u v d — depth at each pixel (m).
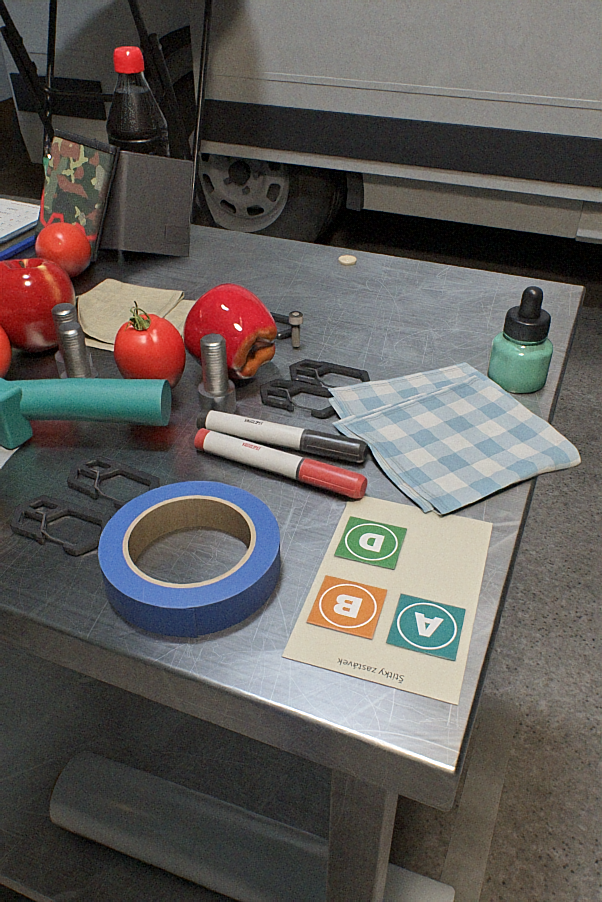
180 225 0.867
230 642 0.443
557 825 1.220
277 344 0.719
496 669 1.457
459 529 0.516
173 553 0.501
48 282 0.663
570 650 1.492
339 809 0.524
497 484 0.544
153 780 0.975
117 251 0.895
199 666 0.430
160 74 1.928
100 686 1.190
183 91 2.570
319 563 0.493
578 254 3.013
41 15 2.595
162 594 0.439
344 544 0.503
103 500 0.543
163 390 0.575
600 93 2.016
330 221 2.778
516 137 2.144
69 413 0.579
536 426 0.602
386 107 2.246
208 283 0.825
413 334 0.734
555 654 1.485
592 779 1.281
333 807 0.525
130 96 0.837
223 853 0.901
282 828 0.927
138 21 1.810
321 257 0.879
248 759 1.092
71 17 2.557
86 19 2.541
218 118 2.457
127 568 0.456
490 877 1.158
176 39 2.452
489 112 2.146
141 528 0.494
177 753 1.100
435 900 0.854
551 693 1.415
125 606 0.447
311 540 0.510
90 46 2.590
